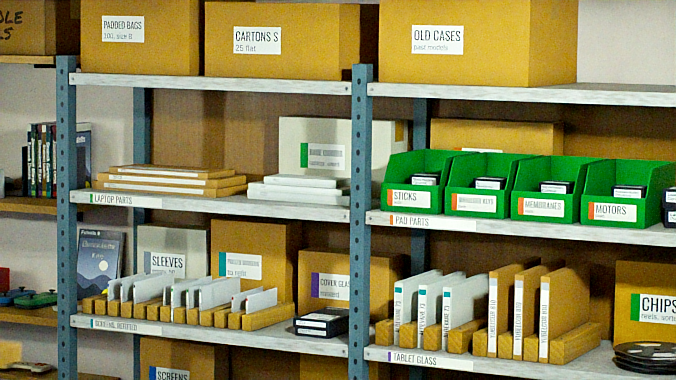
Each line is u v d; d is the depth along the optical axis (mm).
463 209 3636
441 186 3678
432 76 3644
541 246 3912
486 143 3870
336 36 3752
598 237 3480
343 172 4016
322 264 4068
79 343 4552
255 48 3840
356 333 3746
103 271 4452
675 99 3383
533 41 3554
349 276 4039
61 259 4084
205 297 3984
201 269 4223
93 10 4021
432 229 4031
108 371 4518
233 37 3862
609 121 3814
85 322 4071
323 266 4067
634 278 3708
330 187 3847
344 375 4082
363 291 3730
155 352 4320
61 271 4087
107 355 4515
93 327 4062
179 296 4021
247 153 4238
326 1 4134
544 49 3612
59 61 4036
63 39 4211
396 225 3681
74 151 4070
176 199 3926
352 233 3729
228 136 4258
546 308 3579
